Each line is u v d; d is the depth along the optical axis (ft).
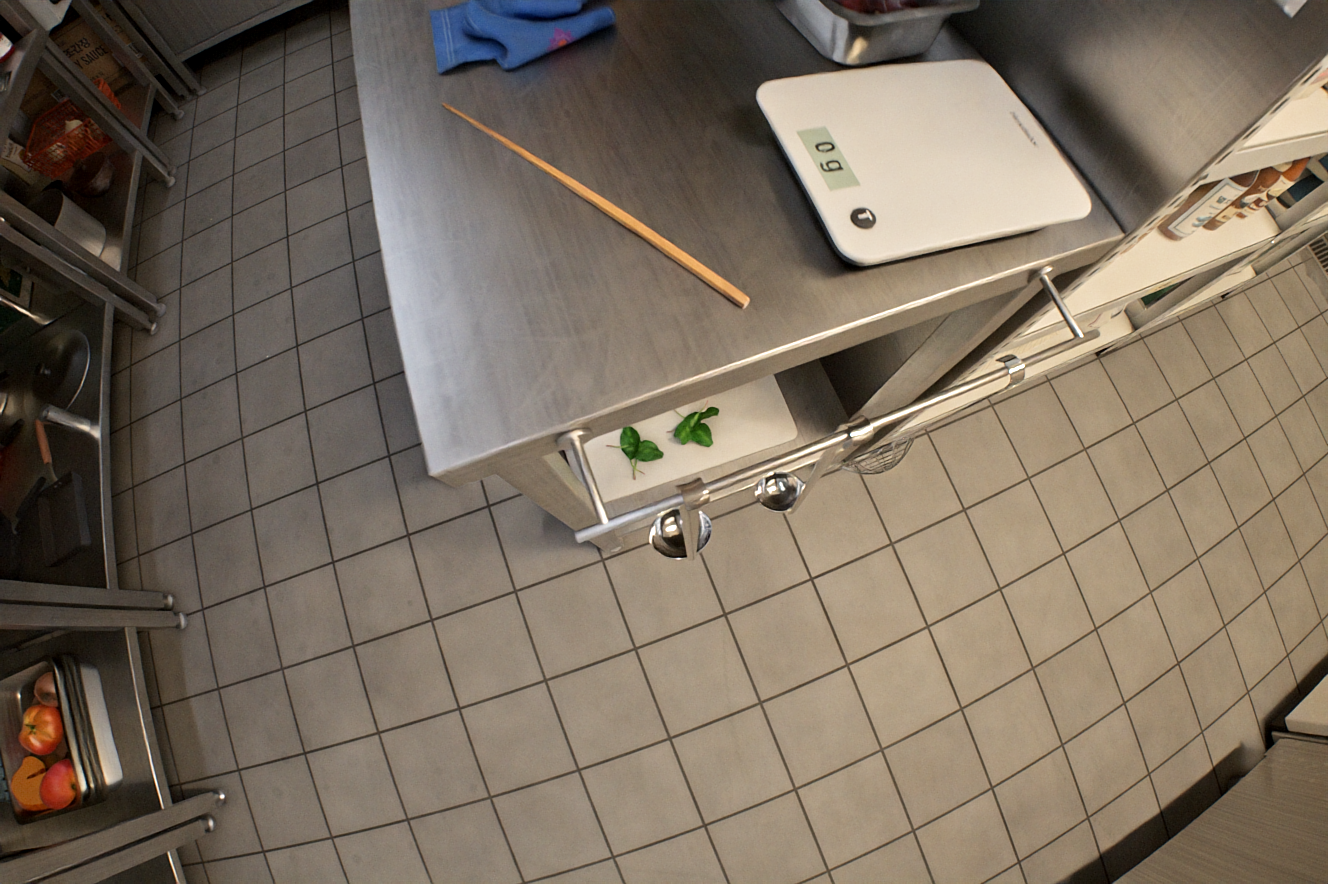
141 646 3.585
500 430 1.133
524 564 3.809
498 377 1.168
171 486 3.981
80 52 4.320
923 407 1.212
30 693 2.681
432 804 3.321
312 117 5.171
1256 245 2.417
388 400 4.176
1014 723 3.422
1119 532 3.799
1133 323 3.859
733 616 3.696
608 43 1.483
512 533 3.872
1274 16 0.684
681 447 3.346
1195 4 0.827
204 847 3.140
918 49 1.430
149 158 4.585
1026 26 1.286
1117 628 3.584
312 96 5.281
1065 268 1.376
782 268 1.239
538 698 3.544
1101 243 1.279
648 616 3.702
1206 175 1.081
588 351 1.182
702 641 3.650
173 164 5.096
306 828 3.234
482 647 3.643
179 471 4.019
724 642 3.646
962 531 3.835
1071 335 3.830
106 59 4.582
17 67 2.759
